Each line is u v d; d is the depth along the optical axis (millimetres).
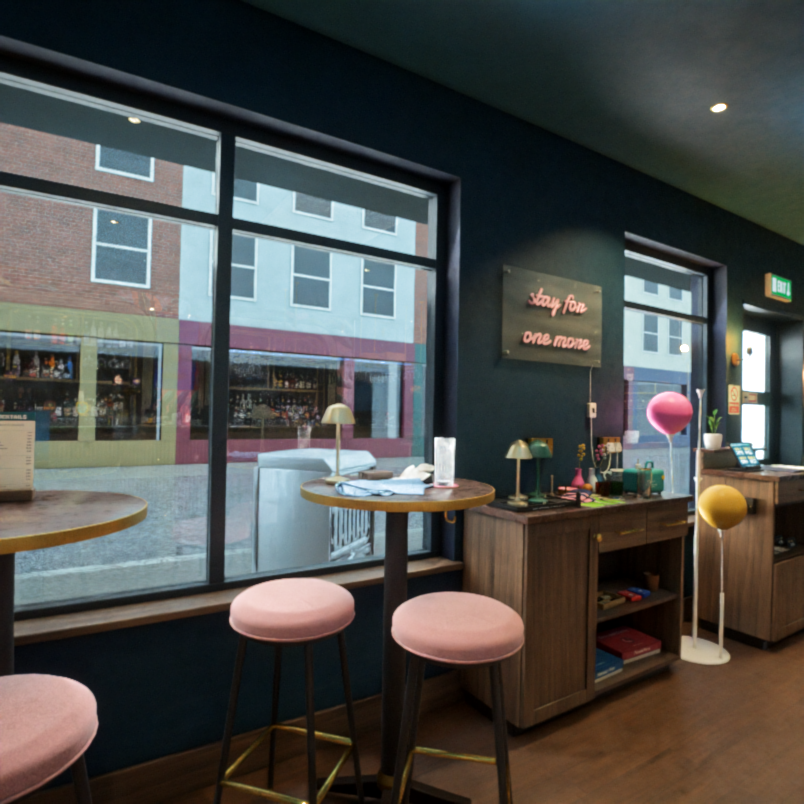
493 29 1937
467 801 1635
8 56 1544
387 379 2286
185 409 1847
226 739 1393
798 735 2063
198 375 1870
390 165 2233
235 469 1939
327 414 1677
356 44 2035
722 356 3583
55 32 1524
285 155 2041
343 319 2174
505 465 2474
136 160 1762
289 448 2050
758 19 1837
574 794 1735
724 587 3008
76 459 1670
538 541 2033
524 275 2542
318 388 2115
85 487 1684
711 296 3655
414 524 2360
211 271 1894
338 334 2162
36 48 1510
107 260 1717
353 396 2198
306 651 1355
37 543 937
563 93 2321
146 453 1780
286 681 1904
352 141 2049
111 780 1585
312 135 1997
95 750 1579
